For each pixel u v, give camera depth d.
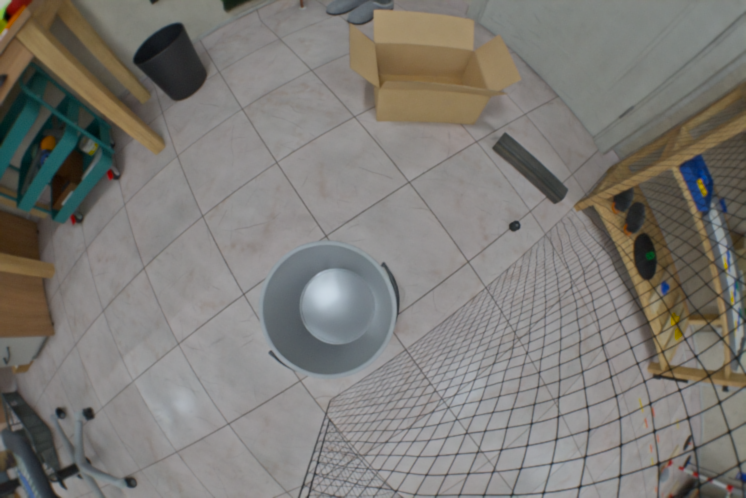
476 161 0.840
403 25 0.682
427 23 0.677
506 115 0.878
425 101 0.743
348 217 0.796
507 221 0.814
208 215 0.783
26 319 0.515
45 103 0.316
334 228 0.790
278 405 0.710
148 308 0.730
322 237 0.785
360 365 0.507
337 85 0.867
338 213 0.797
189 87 0.804
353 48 0.619
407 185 0.817
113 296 0.727
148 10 0.519
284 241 0.780
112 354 0.695
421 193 0.815
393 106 0.768
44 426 0.555
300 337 0.652
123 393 0.676
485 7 0.858
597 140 0.862
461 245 0.796
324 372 0.511
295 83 0.865
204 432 0.680
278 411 0.707
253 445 0.685
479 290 0.779
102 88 0.434
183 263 0.758
